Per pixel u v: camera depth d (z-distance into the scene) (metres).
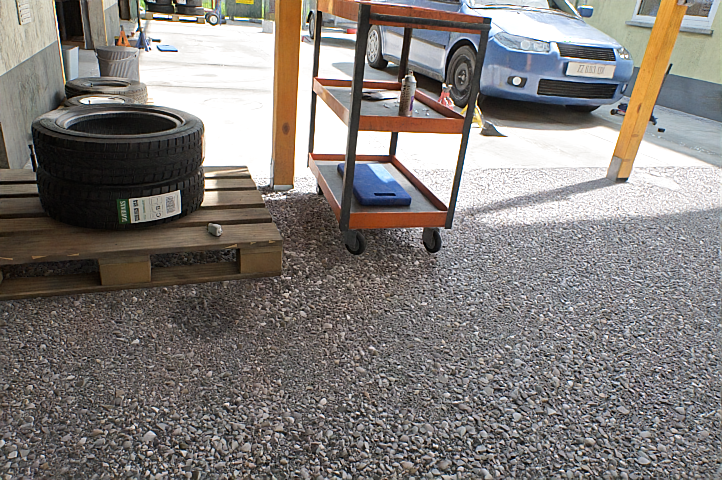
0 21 2.270
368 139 3.608
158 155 1.632
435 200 2.132
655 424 1.313
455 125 1.826
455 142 3.778
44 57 3.044
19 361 1.295
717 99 5.875
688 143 4.587
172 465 1.075
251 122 3.727
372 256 2.014
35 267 1.703
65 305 1.536
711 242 2.500
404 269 1.938
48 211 1.683
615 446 1.237
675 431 1.294
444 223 1.999
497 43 4.478
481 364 1.464
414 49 5.901
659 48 2.910
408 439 1.188
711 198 3.145
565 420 1.297
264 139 3.355
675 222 2.691
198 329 1.488
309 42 9.624
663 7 2.871
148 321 1.505
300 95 4.834
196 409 1.211
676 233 2.543
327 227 2.220
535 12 5.032
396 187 2.180
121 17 10.170
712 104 5.933
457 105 5.077
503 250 2.193
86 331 1.432
